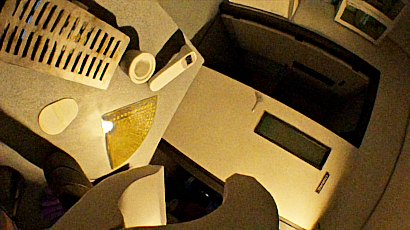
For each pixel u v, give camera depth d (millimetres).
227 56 2796
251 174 1278
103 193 56
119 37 210
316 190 1078
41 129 177
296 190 1137
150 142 486
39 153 182
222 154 1382
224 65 2883
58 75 154
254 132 1329
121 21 224
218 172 1364
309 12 1432
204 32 1890
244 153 1327
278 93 4918
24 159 153
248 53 3401
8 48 83
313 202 1067
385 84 1051
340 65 1416
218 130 1429
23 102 134
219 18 1977
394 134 957
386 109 1030
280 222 1155
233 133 1384
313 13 1415
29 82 134
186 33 1640
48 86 166
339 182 1023
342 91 1861
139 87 344
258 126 1327
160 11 278
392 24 692
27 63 106
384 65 1061
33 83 141
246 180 96
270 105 1327
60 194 151
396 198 677
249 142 1330
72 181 178
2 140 108
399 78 964
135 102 355
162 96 431
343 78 1583
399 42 904
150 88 352
